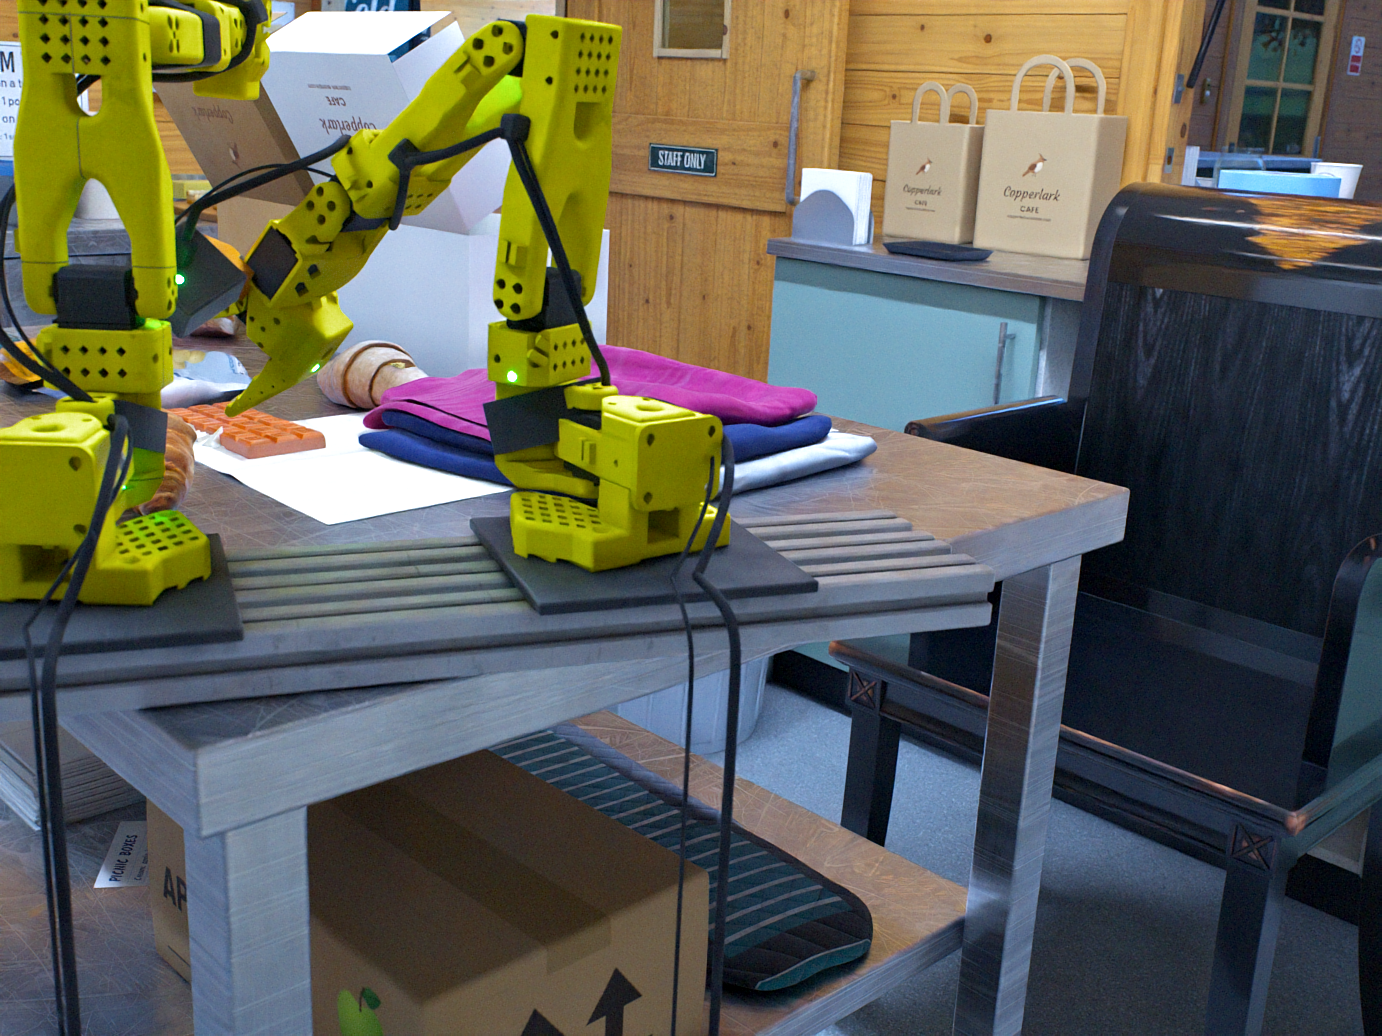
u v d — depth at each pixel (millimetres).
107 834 1196
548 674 688
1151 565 1972
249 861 621
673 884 913
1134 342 1961
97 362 660
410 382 1122
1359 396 1759
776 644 703
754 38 3073
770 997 1023
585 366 752
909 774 2623
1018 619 1054
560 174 695
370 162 737
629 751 1393
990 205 2710
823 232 2687
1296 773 1514
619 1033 901
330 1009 856
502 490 950
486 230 1467
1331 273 1770
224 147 1448
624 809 1264
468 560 725
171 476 851
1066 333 2419
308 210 761
